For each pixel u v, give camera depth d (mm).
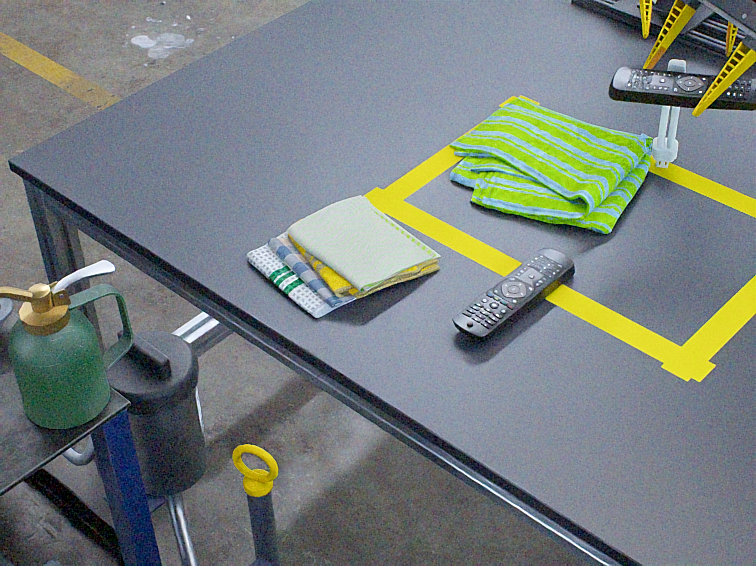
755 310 1476
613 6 1998
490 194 1637
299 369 1492
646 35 1548
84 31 3457
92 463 2243
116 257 2692
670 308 1482
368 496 2173
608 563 1259
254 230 1613
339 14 2049
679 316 1471
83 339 1105
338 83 1884
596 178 1609
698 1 1532
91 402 1139
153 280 2631
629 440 1324
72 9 3558
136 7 3557
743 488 1270
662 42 1545
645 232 1594
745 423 1338
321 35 1997
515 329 1460
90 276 1102
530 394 1379
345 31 2005
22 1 3604
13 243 2737
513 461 1305
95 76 3271
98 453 1198
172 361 1259
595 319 1470
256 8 3535
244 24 3465
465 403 1370
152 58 3335
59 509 2044
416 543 2094
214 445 2271
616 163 1635
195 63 1939
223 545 2098
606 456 1307
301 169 1715
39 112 3143
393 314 1484
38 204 1777
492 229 1605
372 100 1846
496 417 1353
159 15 3517
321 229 1554
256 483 1235
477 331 1426
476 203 1638
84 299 1115
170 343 1279
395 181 1688
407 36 1989
